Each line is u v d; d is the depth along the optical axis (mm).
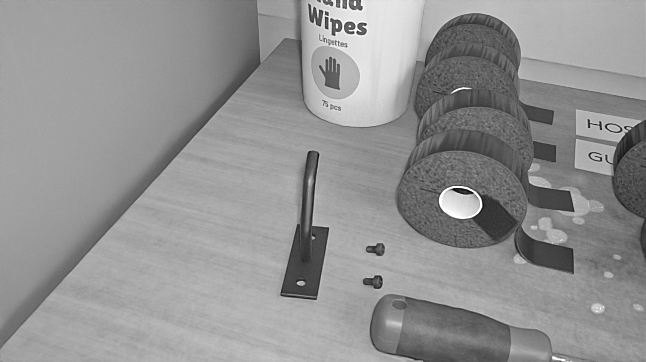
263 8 666
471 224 396
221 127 526
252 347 347
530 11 573
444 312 333
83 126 421
